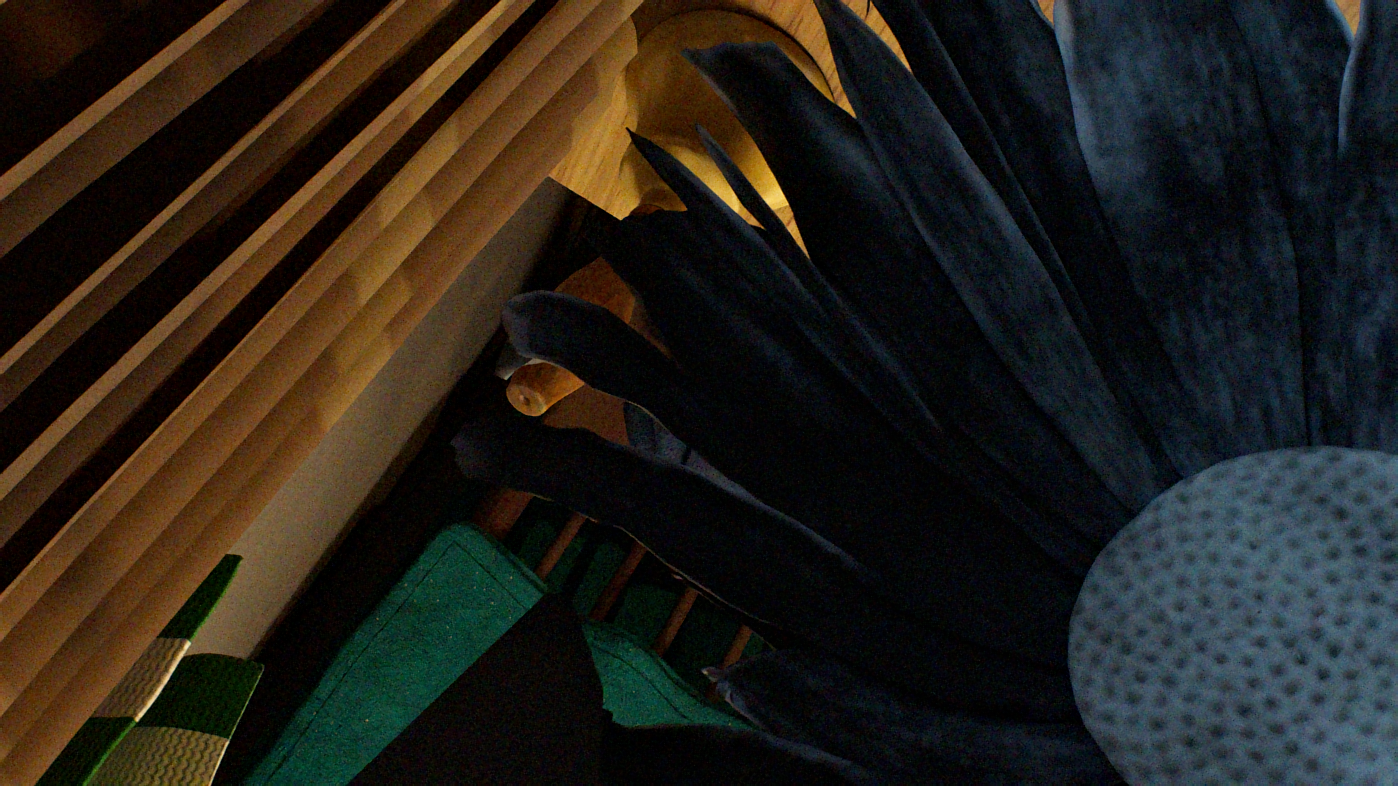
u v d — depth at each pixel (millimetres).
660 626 1220
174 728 486
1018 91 126
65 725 231
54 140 113
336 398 286
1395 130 112
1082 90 121
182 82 133
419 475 1223
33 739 225
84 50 122
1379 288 120
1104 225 129
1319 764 104
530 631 70
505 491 1089
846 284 123
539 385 366
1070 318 129
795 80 119
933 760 116
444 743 51
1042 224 129
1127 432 131
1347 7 368
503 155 311
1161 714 113
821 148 122
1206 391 130
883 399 126
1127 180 124
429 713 54
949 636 124
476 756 51
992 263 126
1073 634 122
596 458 106
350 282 244
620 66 357
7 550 168
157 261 151
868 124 120
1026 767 119
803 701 110
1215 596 118
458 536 1034
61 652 213
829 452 125
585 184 525
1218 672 113
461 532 1035
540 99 300
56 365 156
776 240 119
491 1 227
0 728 204
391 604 992
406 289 284
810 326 123
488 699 58
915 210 123
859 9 426
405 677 975
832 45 118
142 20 128
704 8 448
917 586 124
